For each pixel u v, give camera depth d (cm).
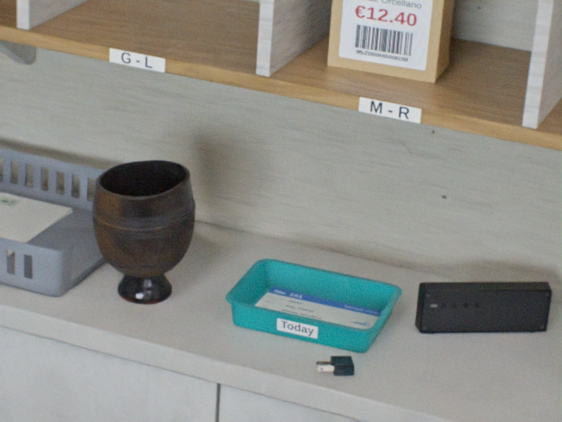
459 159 206.3
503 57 194.7
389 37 184.1
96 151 226.7
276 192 218.1
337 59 187.1
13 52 219.0
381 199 212.4
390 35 184.0
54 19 197.1
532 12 196.1
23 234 214.4
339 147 212.2
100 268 208.2
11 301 198.3
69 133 227.4
